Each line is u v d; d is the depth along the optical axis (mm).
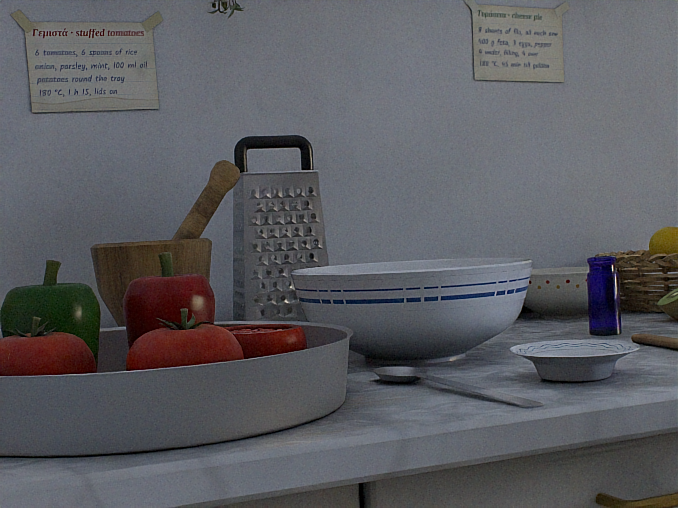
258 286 1157
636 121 1535
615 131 1520
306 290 958
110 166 1227
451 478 716
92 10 1218
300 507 680
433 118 1399
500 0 1441
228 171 1139
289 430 674
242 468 610
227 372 638
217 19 1279
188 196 1265
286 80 1315
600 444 766
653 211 1548
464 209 1419
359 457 640
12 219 1183
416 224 1390
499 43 1439
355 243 1354
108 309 1105
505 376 856
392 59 1375
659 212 1553
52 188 1200
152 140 1247
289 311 1243
